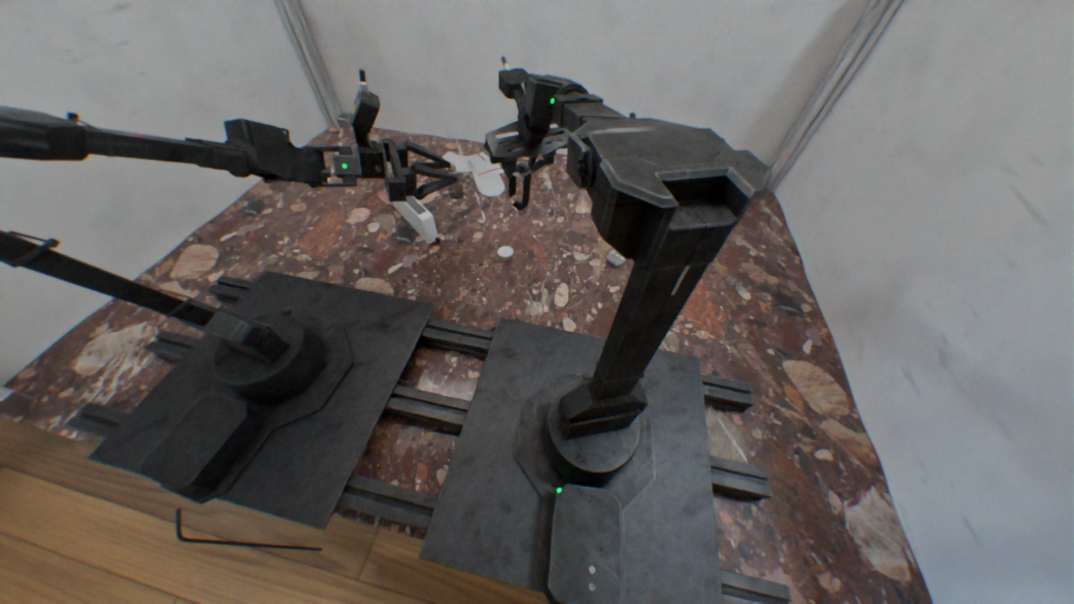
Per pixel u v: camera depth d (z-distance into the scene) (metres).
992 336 0.440
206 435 0.456
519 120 0.546
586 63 0.925
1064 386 0.368
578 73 0.946
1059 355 0.375
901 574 0.467
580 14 0.844
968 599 0.414
